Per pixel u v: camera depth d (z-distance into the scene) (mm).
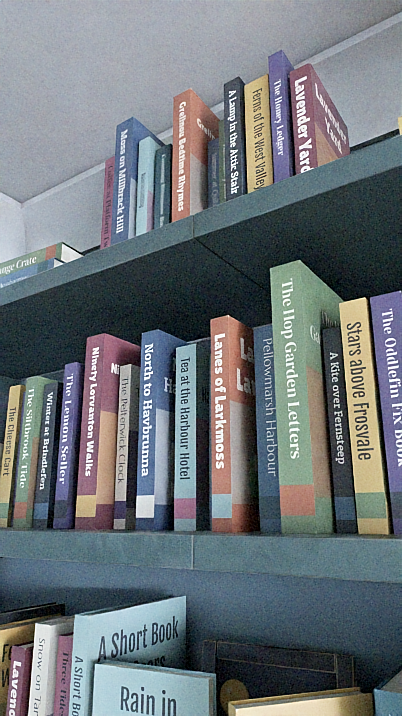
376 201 463
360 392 469
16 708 616
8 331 788
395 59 695
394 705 394
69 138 874
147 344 614
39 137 871
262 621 668
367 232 514
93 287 637
